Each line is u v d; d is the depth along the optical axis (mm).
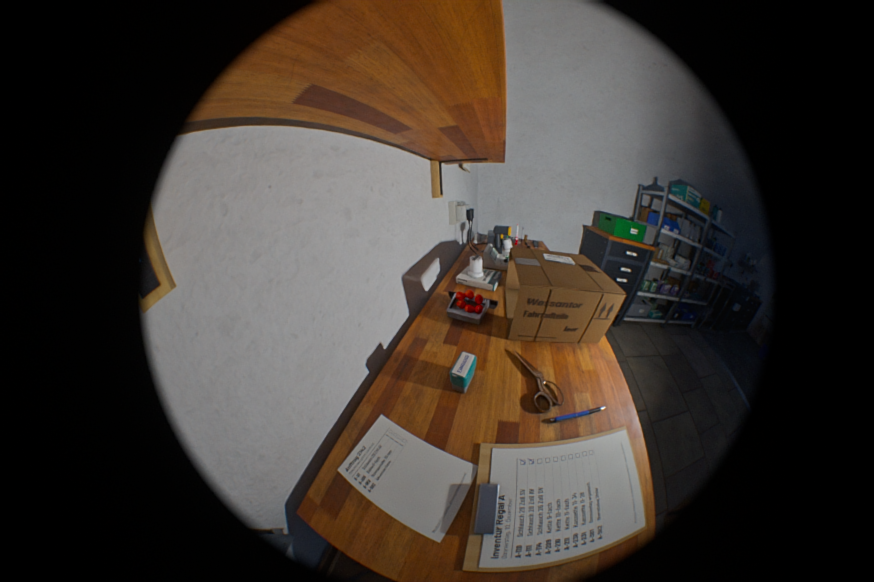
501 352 398
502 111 169
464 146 363
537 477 147
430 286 717
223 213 63
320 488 102
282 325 160
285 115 71
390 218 391
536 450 189
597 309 326
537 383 312
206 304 55
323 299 234
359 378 320
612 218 1070
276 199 126
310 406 184
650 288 1162
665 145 511
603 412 216
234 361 82
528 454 185
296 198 155
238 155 56
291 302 176
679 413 404
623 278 1163
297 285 185
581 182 1298
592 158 1076
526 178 1461
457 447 212
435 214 678
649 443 387
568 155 1154
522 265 427
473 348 414
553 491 119
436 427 245
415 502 124
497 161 536
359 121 158
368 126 182
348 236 271
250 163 75
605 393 250
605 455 140
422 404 286
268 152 91
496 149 381
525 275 376
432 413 270
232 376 74
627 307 1306
